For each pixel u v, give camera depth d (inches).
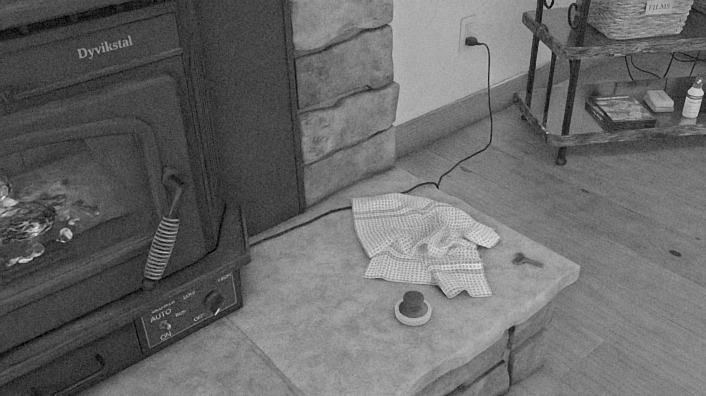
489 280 50.51
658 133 83.65
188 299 45.13
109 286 40.16
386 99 59.32
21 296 36.55
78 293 39.00
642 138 83.74
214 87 47.72
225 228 48.02
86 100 34.86
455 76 89.02
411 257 52.90
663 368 56.96
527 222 74.80
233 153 51.13
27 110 33.93
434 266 50.86
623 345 59.24
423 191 60.87
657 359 57.81
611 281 66.28
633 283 65.95
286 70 51.16
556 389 55.40
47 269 38.21
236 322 47.52
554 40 78.47
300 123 54.02
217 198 46.14
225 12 45.89
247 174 52.82
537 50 89.15
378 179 62.79
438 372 44.39
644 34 77.74
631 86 93.57
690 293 64.56
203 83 43.46
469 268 51.05
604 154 86.64
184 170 40.23
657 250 70.10
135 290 41.59
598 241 71.62
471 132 92.53
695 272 67.07
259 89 50.27
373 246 53.05
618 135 83.19
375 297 49.27
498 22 90.20
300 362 44.24
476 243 53.62
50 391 40.75
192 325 46.31
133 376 43.64
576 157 86.21
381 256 52.45
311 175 58.15
